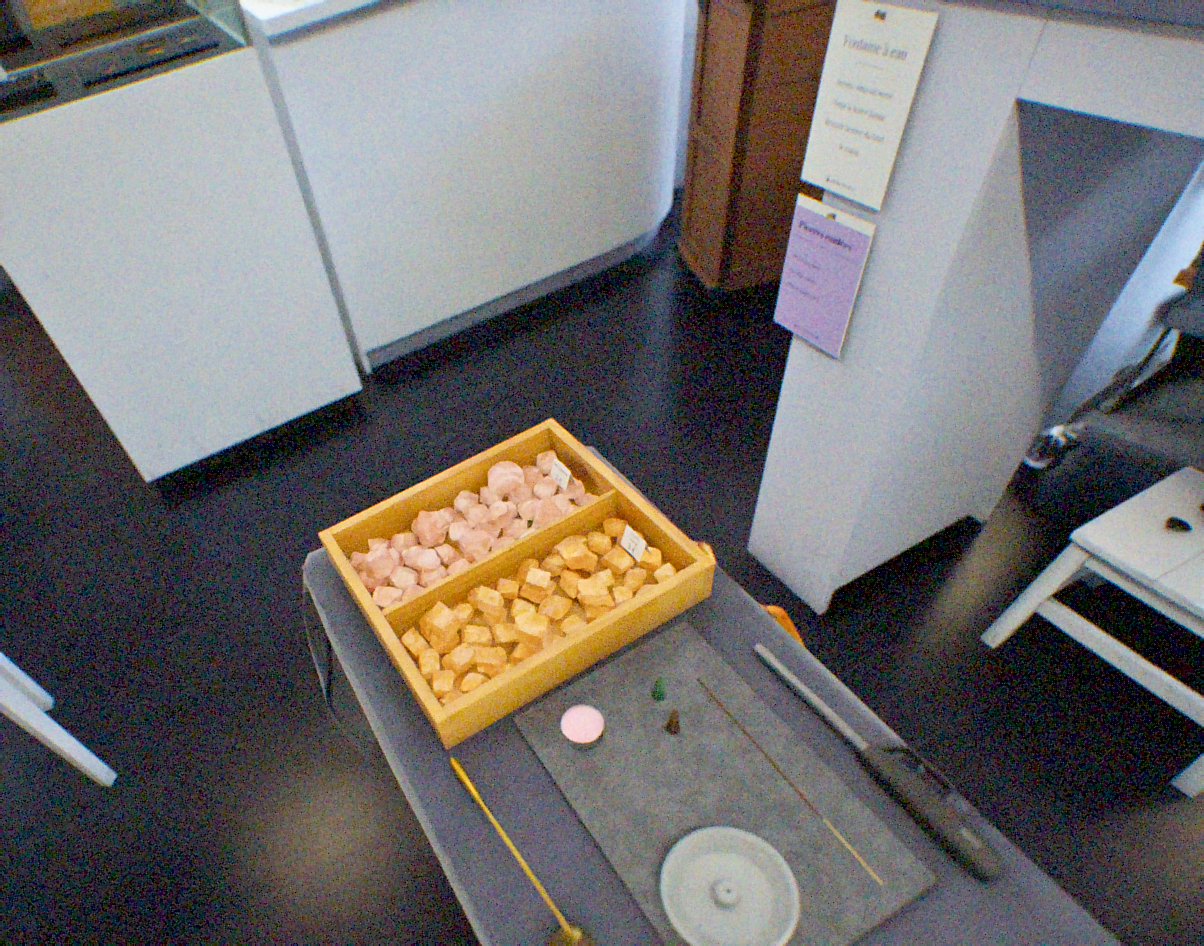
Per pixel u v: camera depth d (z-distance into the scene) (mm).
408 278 2140
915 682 1391
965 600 1485
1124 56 708
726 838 562
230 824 1424
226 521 1977
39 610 1874
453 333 2379
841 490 1292
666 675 674
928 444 1236
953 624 1455
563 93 1994
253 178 1663
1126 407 1571
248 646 1695
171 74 1478
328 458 2078
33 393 2548
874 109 925
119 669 1711
